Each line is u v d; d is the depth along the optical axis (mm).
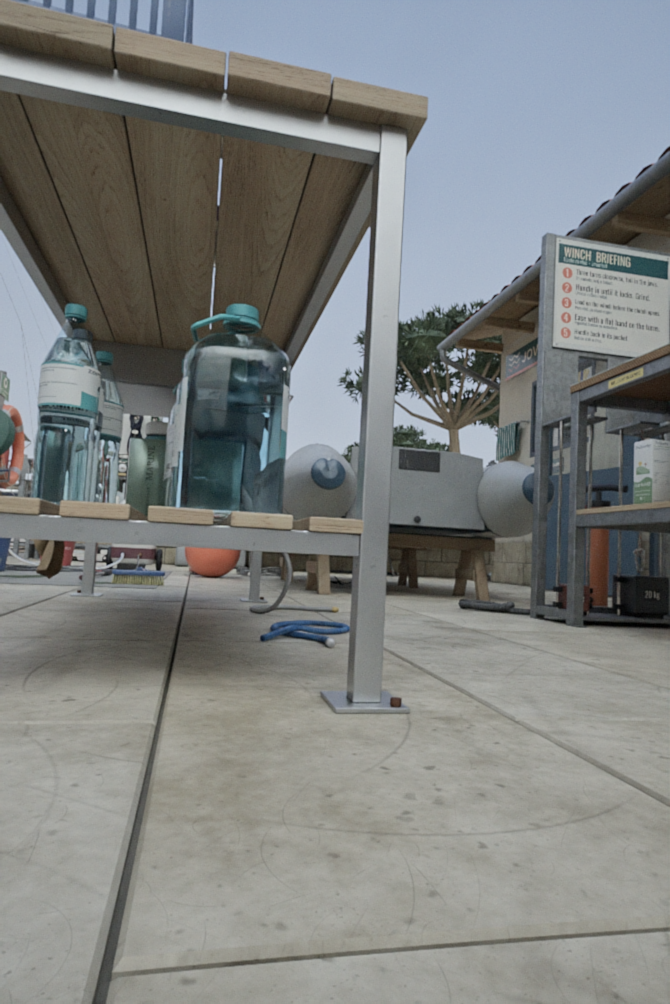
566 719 841
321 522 838
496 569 6592
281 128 866
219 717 749
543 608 2325
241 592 2944
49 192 1121
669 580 2504
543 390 2437
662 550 2407
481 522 3222
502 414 6751
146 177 1057
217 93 850
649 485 1889
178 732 680
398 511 3129
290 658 1189
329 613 2143
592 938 346
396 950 334
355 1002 287
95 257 1363
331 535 844
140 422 6615
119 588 2791
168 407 2237
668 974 320
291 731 706
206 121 852
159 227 1219
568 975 314
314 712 795
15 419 5448
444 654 1346
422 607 2623
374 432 862
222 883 380
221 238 1248
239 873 392
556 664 1295
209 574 4216
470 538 3473
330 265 1281
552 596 4237
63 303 1587
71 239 1289
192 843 429
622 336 2524
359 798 522
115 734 661
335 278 1399
